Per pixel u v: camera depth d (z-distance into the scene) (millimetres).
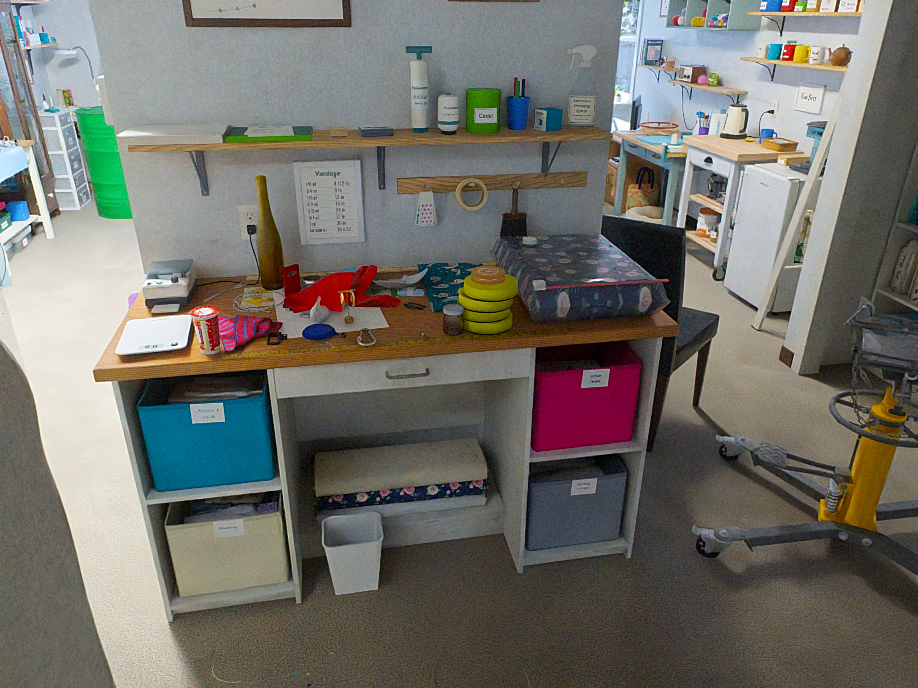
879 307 3577
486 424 2660
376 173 2254
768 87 4900
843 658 2041
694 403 3301
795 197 3970
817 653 2055
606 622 2149
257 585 2188
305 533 2328
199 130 1983
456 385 2611
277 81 2085
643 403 2164
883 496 2717
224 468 1986
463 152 2277
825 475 2424
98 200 6176
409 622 2145
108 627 2127
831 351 3686
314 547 2377
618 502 2322
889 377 2179
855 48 3096
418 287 2225
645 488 2750
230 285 2232
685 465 2890
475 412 2678
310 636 2096
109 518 2577
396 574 2325
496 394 2449
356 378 1887
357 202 2264
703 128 5409
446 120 2073
